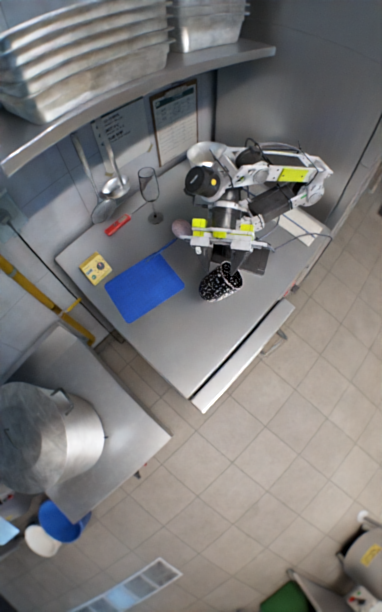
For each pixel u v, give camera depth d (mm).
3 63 205
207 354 739
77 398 1093
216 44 454
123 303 804
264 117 797
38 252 824
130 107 682
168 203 950
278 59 566
